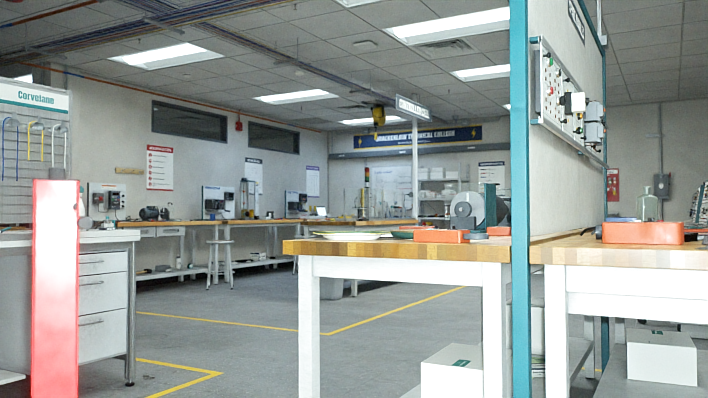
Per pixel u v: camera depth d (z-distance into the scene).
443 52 6.053
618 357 2.856
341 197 11.430
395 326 4.770
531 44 1.590
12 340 2.796
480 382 1.902
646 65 6.572
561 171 1.999
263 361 3.651
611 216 9.008
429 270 1.614
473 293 6.730
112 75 6.943
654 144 8.733
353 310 5.570
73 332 0.944
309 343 1.795
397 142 10.837
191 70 6.714
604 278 1.392
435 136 10.463
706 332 4.244
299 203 9.943
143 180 7.534
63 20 4.982
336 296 6.265
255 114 9.591
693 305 1.360
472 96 8.256
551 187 1.827
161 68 6.642
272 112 9.486
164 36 5.433
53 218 0.935
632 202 8.866
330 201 11.555
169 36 5.448
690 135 8.505
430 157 10.515
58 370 0.933
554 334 1.436
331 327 4.737
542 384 2.408
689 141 8.509
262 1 4.001
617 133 8.987
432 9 4.739
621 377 2.509
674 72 6.906
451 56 6.184
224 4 4.103
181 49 5.964
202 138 8.486
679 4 4.658
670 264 1.289
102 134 7.001
